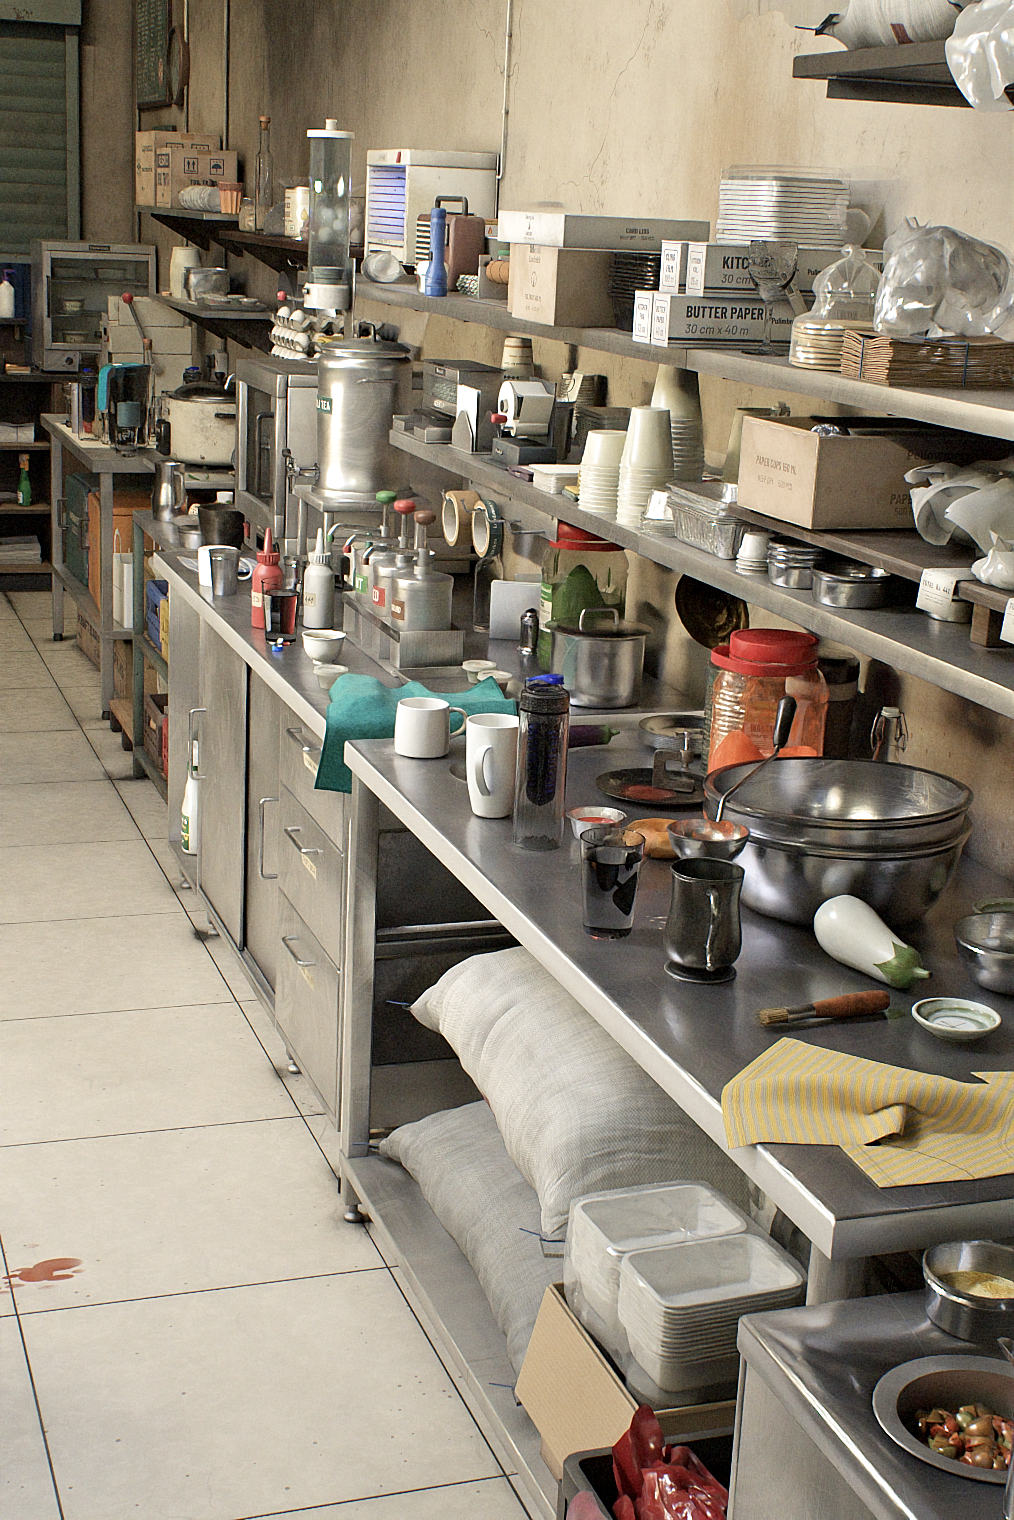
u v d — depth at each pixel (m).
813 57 2.545
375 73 5.557
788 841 2.507
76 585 7.476
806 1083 2.059
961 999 2.307
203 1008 4.463
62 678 7.363
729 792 2.571
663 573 3.890
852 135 3.144
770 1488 1.751
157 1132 3.868
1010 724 2.808
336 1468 2.876
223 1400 3.024
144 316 7.535
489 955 3.316
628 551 4.046
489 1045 3.144
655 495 3.041
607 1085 2.882
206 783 4.744
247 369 4.823
